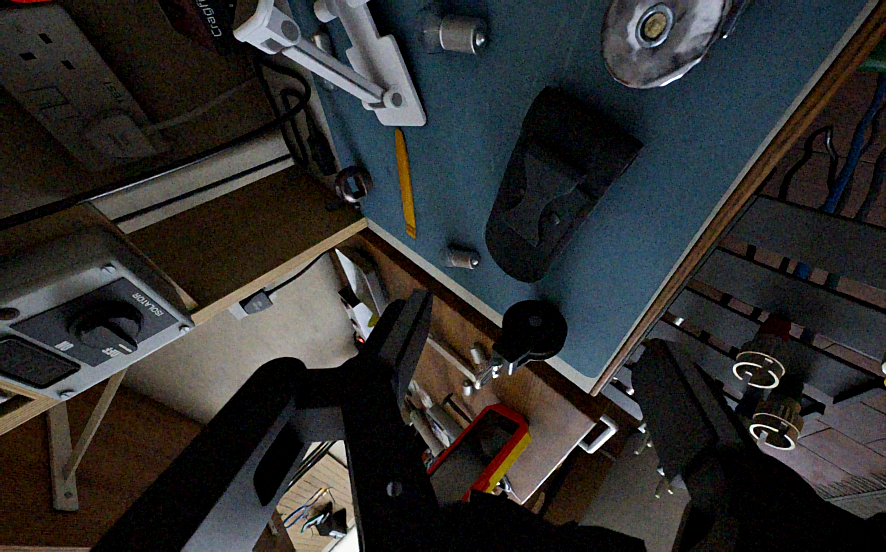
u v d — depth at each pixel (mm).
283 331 804
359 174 367
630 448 1417
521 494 698
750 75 114
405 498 52
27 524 322
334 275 829
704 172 138
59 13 341
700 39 81
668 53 87
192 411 738
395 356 86
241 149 539
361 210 456
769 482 67
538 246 205
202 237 450
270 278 404
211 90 476
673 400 91
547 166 158
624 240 183
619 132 142
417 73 229
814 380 157
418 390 883
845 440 878
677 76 88
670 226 160
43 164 408
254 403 69
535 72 167
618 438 1648
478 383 224
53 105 367
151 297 275
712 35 80
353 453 58
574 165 154
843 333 139
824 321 141
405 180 316
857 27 97
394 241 436
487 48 179
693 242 158
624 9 88
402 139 282
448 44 177
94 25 383
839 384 151
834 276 204
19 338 233
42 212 238
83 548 353
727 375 187
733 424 84
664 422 93
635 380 113
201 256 423
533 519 58
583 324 247
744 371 146
